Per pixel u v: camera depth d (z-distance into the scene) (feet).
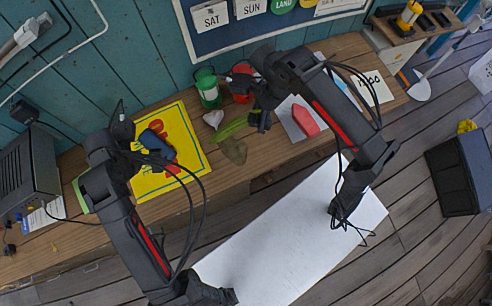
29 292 4.380
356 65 2.882
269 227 2.539
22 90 1.450
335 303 4.573
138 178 2.463
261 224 2.548
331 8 2.355
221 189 2.448
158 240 4.961
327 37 3.019
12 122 1.634
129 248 1.075
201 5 1.663
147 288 1.076
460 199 4.338
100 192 1.065
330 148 5.184
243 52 2.641
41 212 2.332
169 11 1.670
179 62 2.310
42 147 1.920
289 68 1.248
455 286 4.485
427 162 5.396
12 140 1.811
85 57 1.627
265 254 2.460
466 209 4.150
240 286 2.365
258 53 1.477
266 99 1.697
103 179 1.055
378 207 2.584
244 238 2.507
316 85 1.259
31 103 1.637
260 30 2.313
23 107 1.458
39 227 2.279
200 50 2.220
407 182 5.305
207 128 2.628
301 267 2.418
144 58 2.021
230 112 2.679
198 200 2.416
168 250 4.905
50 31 1.207
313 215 2.570
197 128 2.628
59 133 2.240
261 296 2.334
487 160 4.017
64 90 1.787
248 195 4.484
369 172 1.241
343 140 1.348
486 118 5.874
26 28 0.885
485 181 3.880
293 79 1.299
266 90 1.651
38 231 2.275
